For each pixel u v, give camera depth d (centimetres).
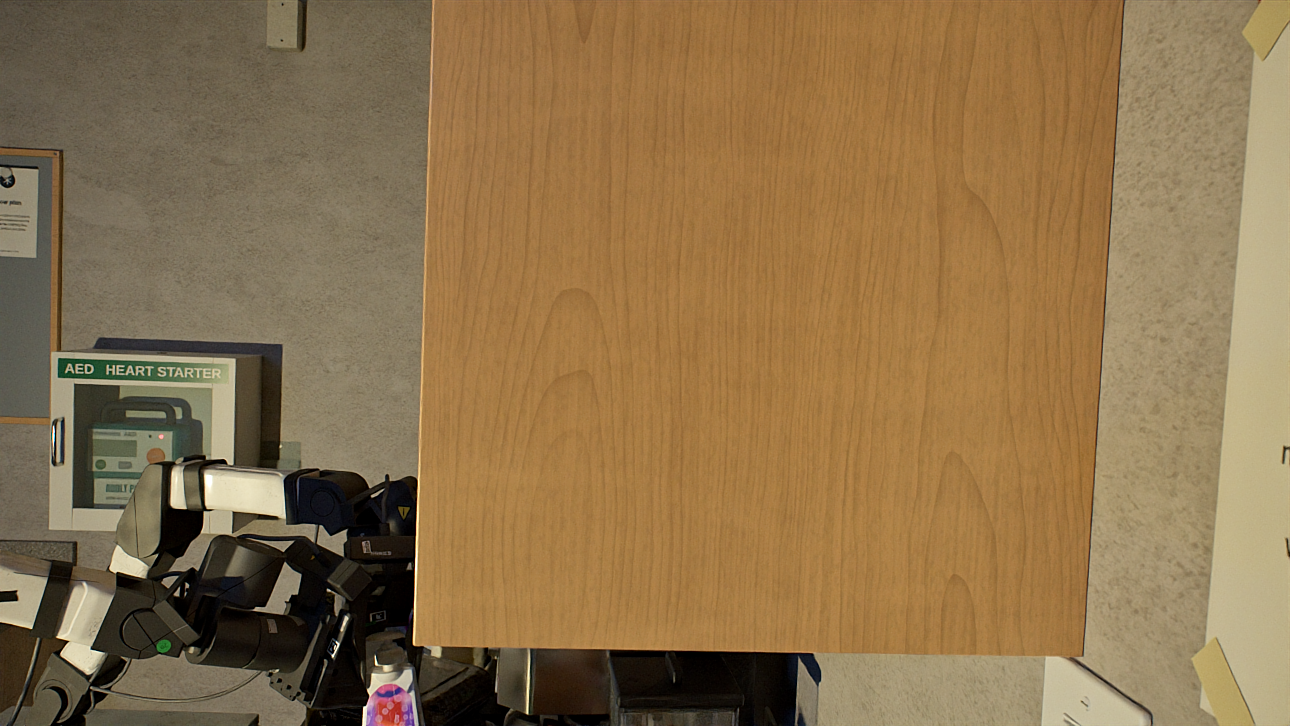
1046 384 46.3
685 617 45.7
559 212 44.4
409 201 236.8
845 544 46.0
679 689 91.1
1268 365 35.1
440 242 44.1
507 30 43.8
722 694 90.4
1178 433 40.4
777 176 45.0
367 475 239.4
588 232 44.5
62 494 216.8
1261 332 35.5
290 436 237.7
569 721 108.4
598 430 45.0
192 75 232.0
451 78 43.8
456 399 44.5
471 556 44.9
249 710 240.3
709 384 45.2
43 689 127.3
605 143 44.4
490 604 45.0
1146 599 42.2
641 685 91.7
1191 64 40.4
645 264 44.7
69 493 216.9
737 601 45.8
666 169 44.6
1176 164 41.2
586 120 44.2
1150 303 42.7
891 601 46.3
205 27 231.6
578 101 44.2
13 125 229.8
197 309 234.7
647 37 44.2
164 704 238.8
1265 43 35.8
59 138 230.6
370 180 236.0
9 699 211.7
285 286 235.8
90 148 231.2
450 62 43.7
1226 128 38.1
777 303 45.3
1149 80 43.4
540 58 44.0
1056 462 46.5
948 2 45.1
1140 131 44.0
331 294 236.7
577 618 45.3
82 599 87.3
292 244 235.5
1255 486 35.5
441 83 43.7
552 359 44.7
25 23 228.8
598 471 45.1
